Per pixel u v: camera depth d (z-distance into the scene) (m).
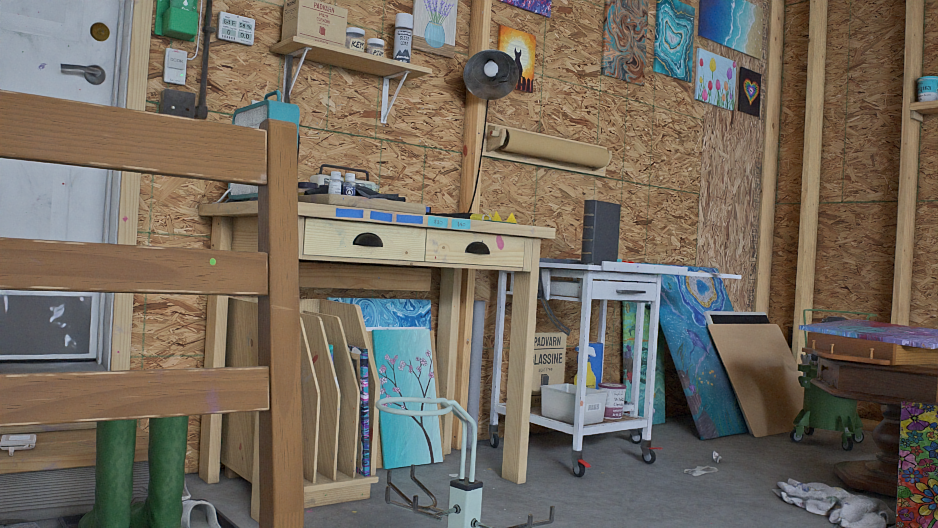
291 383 0.788
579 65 3.585
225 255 0.765
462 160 3.180
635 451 3.275
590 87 3.636
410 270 3.006
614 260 2.992
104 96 2.435
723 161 4.319
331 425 2.372
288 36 2.592
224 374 0.749
